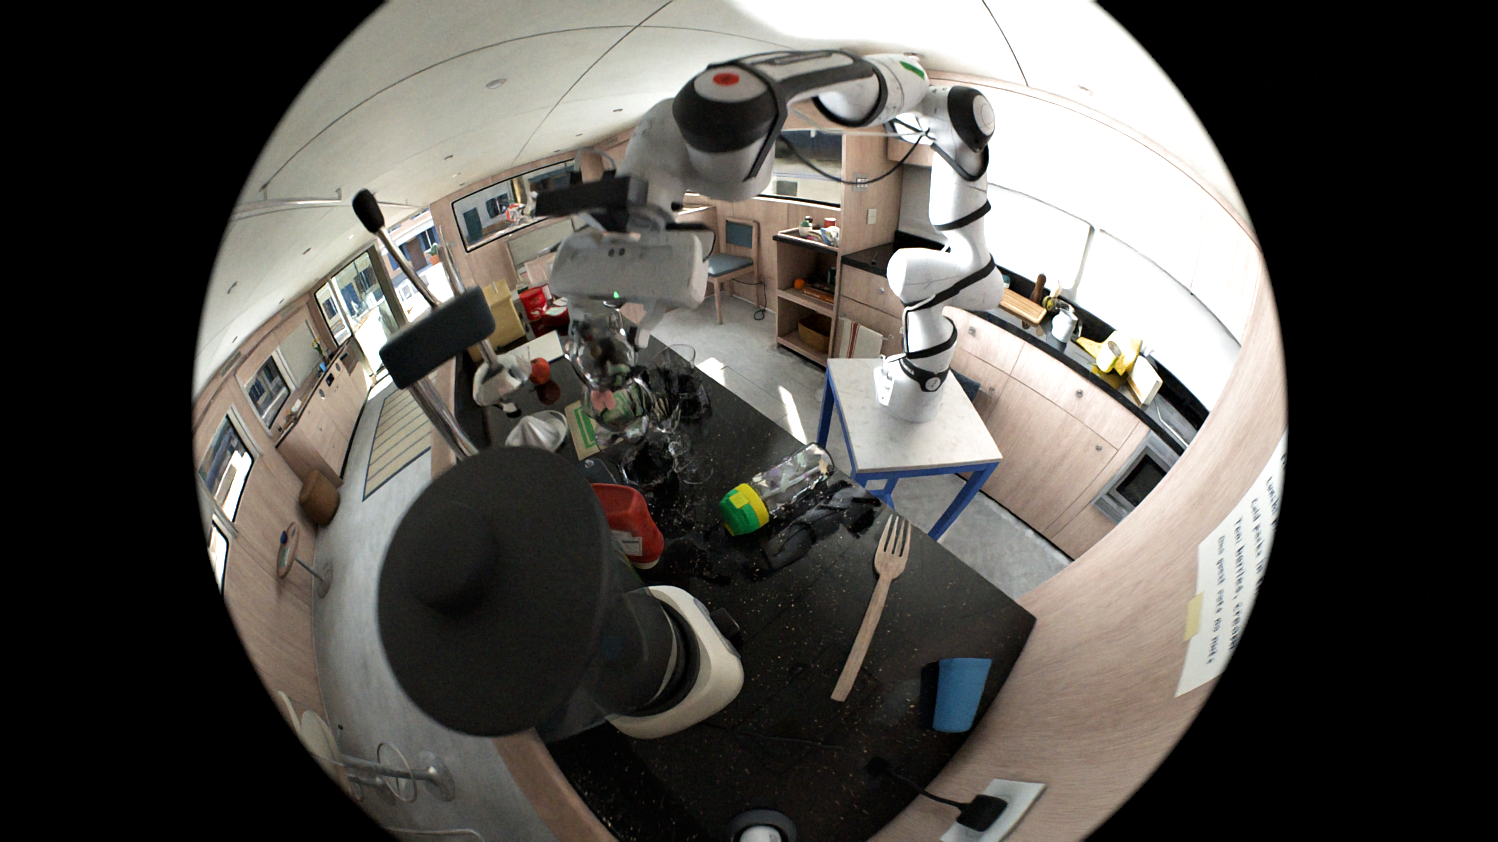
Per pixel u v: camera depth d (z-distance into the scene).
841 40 0.656
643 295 0.306
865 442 0.702
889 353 1.532
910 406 0.722
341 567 1.047
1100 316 0.907
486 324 0.292
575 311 0.347
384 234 0.183
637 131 0.280
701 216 2.709
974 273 0.483
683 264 0.292
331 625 0.688
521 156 2.426
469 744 0.598
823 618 0.392
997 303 0.513
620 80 1.031
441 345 0.260
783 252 1.988
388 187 0.916
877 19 0.430
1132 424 0.642
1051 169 0.673
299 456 1.120
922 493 1.500
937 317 0.564
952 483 1.517
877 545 0.462
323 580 0.882
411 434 2.061
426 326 0.238
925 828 0.108
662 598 0.311
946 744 0.225
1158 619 0.076
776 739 0.269
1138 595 0.125
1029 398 1.027
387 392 2.698
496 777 0.516
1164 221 0.323
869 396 0.809
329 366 1.757
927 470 0.660
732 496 0.466
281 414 0.992
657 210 0.305
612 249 0.318
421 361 0.249
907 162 1.182
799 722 0.290
